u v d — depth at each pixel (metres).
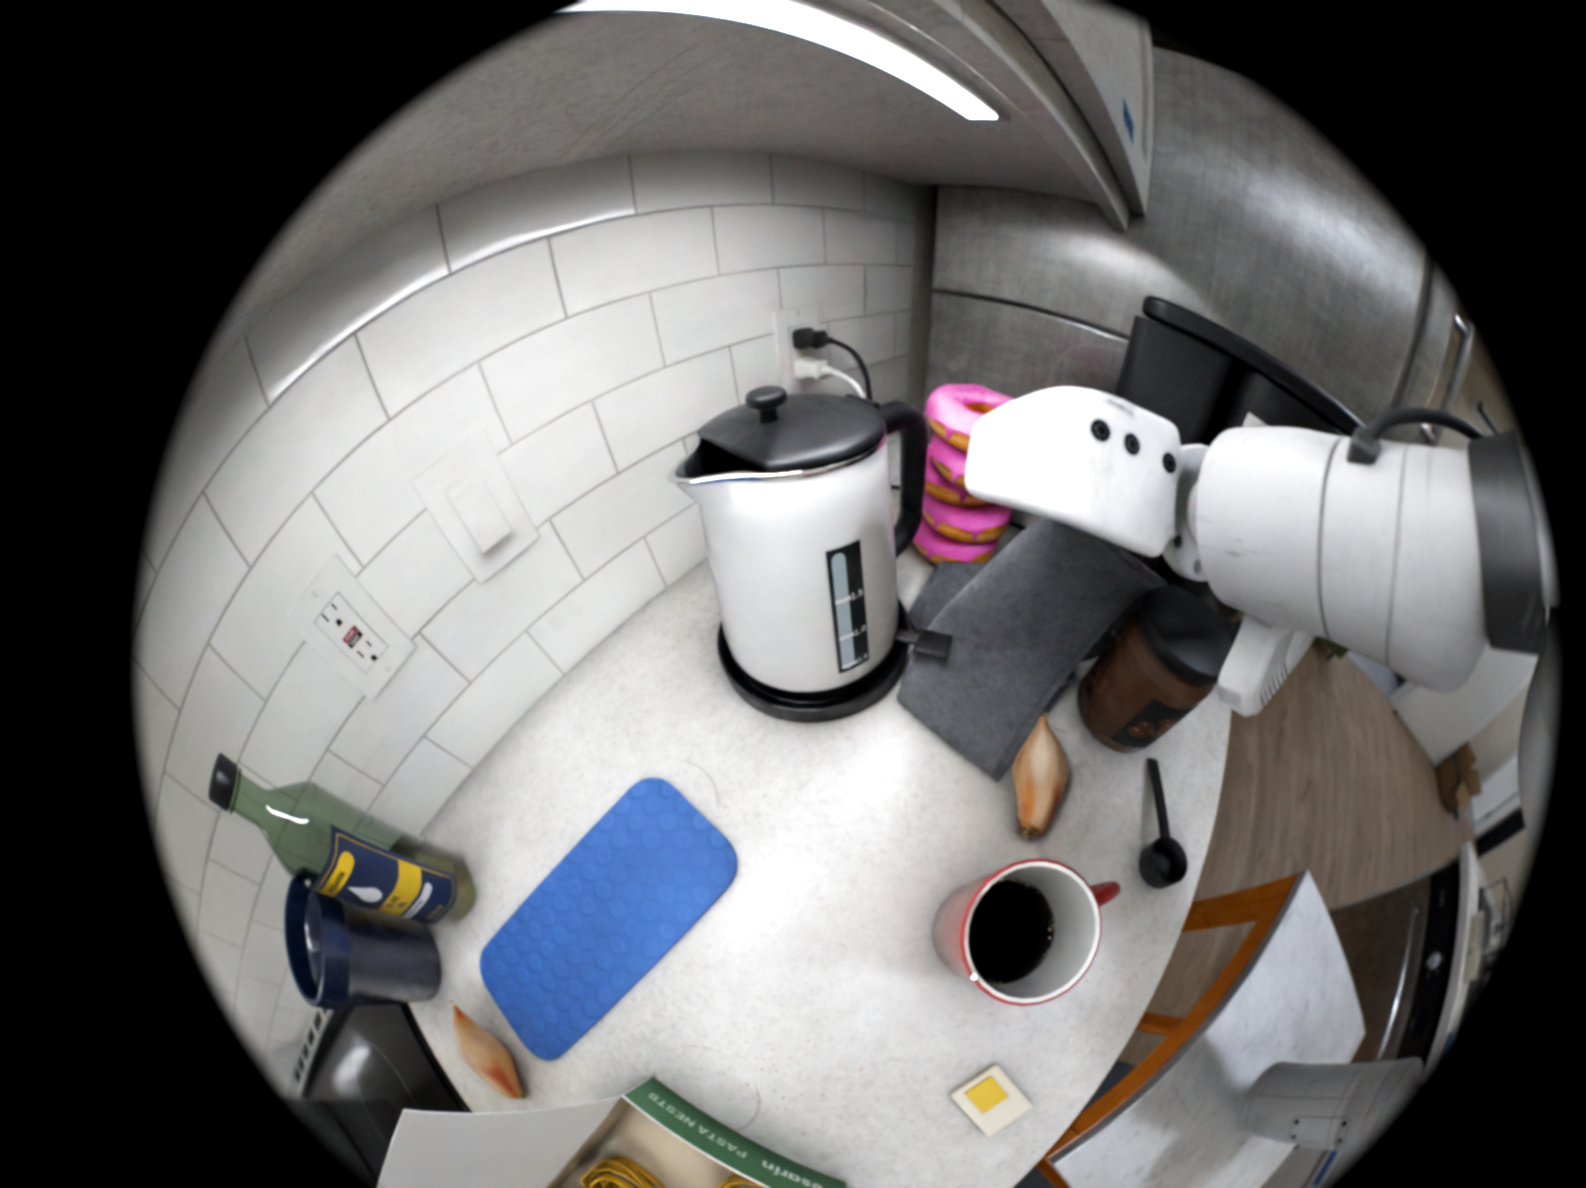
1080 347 0.382
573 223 0.130
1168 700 0.242
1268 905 0.253
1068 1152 0.129
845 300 0.384
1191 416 0.201
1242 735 1.233
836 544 0.229
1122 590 0.266
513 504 0.244
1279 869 0.872
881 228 0.330
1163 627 0.234
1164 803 0.272
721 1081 0.176
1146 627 0.243
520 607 0.299
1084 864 0.265
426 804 0.262
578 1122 0.097
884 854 0.282
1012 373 0.475
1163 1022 0.473
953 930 0.186
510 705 0.330
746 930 0.248
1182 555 0.133
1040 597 0.289
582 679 0.375
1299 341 0.158
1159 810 0.267
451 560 0.220
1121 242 0.231
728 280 0.267
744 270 0.269
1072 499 0.118
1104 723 0.306
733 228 0.225
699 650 0.393
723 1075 0.180
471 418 0.178
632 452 0.317
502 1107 0.112
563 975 0.208
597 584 0.363
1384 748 1.013
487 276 0.114
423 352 0.114
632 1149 0.122
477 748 0.308
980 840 0.284
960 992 0.218
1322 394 0.104
